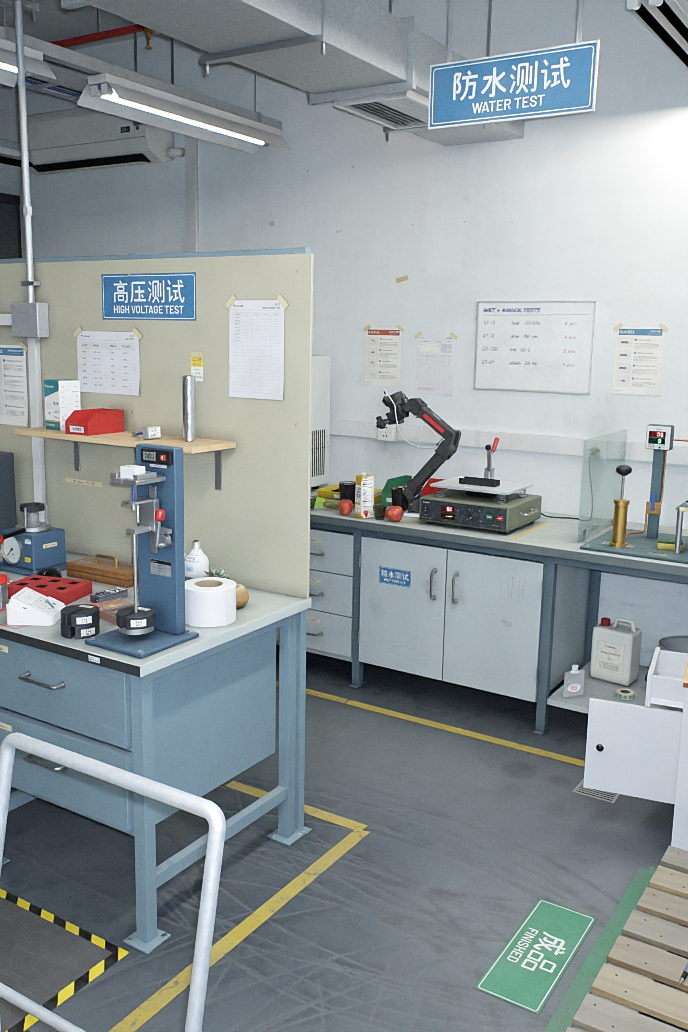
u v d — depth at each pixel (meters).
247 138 4.786
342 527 4.288
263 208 5.103
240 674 2.790
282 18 2.731
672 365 4.084
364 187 4.757
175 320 3.041
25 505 3.184
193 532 3.135
